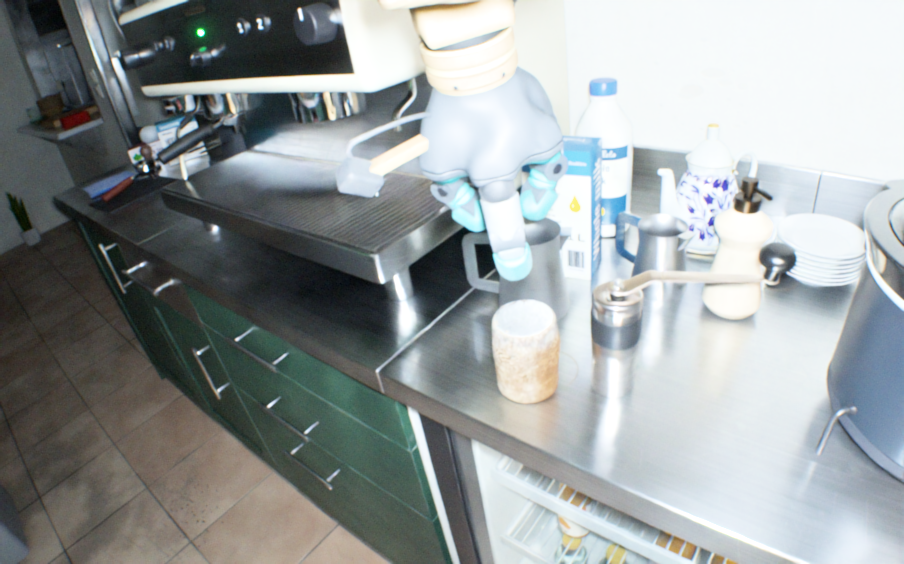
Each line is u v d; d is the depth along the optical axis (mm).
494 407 543
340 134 906
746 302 580
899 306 326
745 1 692
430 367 611
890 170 675
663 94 848
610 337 485
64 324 2609
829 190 728
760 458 435
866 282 375
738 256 562
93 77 2517
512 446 513
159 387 2043
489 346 629
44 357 2349
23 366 2301
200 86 772
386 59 548
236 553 1358
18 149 3729
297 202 809
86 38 2329
